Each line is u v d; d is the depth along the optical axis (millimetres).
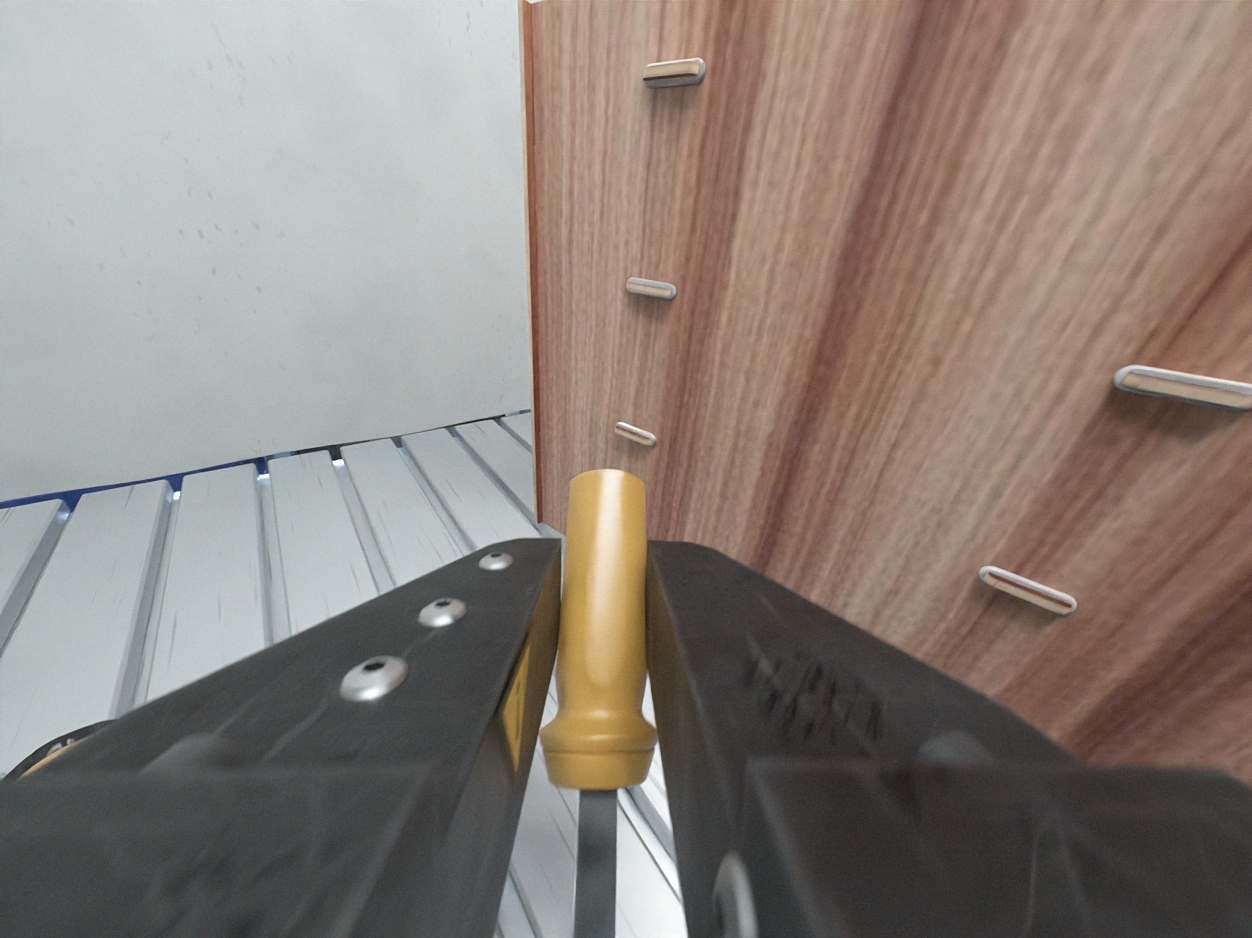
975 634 157
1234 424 104
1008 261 117
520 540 95
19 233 230
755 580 77
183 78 242
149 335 278
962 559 151
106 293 259
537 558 83
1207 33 88
